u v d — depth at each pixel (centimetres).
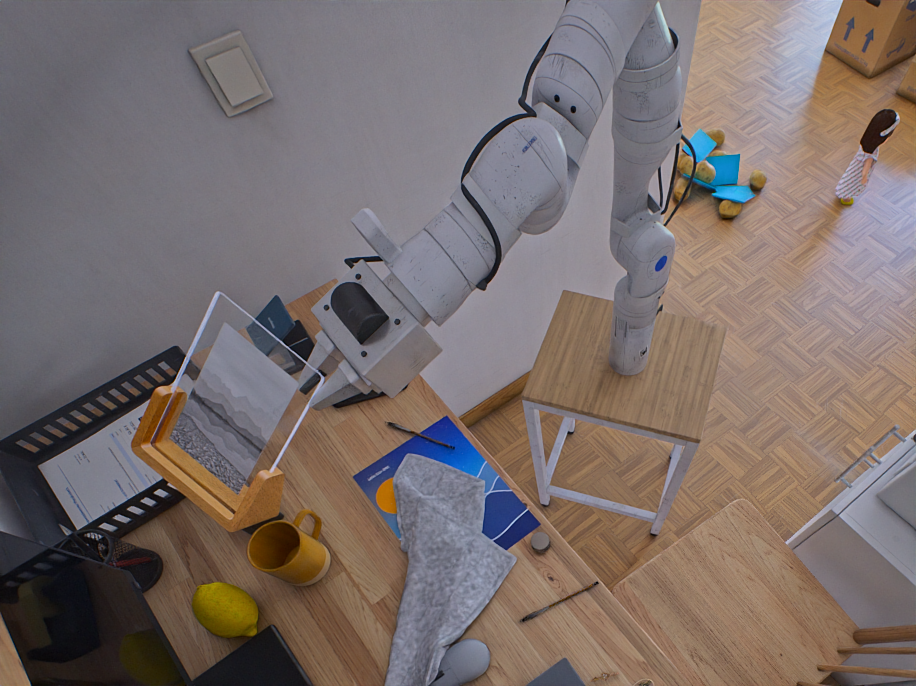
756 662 104.0
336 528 83.1
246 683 73.1
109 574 65.5
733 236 211.2
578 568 80.8
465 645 72.9
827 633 106.2
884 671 84.3
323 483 86.1
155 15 63.8
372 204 98.9
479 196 44.3
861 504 101.1
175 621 77.4
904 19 231.7
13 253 71.3
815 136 234.6
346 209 96.4
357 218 42.1
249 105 75.4
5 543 53.6
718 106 242.3
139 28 63.7
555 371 110.7
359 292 46.1
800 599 108.8
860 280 202.6
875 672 86.4
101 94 65.7
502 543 82.3
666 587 109.6
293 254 96.1
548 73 44.2
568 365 111.3
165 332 91.6
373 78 83.7
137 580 79.5
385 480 86.3
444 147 99.8
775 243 209.8
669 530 163.3
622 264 85.7
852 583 110.6
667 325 115.5
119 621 60.7
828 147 231.9
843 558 107.6
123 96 67.1
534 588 79.6
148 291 85.2
